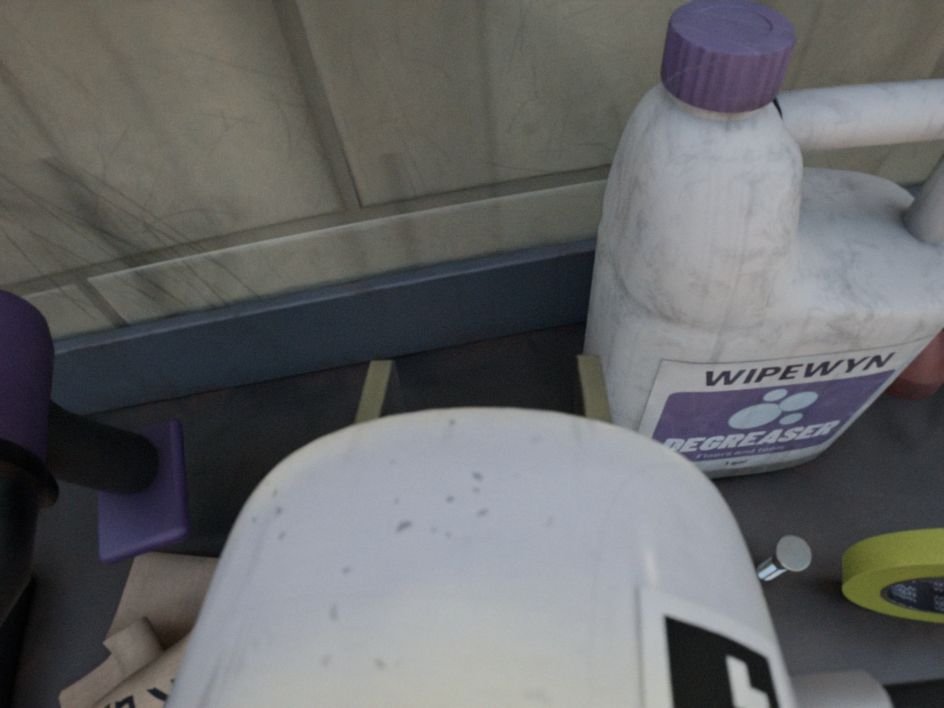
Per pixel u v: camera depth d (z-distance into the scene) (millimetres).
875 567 282
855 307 243
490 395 457
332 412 461
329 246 395
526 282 431
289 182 345
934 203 250
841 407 316
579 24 292
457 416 72
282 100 301
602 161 371
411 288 415
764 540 375
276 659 51
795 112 206
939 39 322
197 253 381
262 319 416
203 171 328
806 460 390
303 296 412
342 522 61
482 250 423
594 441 69
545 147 355
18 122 278
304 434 452
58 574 402
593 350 346
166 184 330
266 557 62
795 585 357
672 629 51
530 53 302
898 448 399
